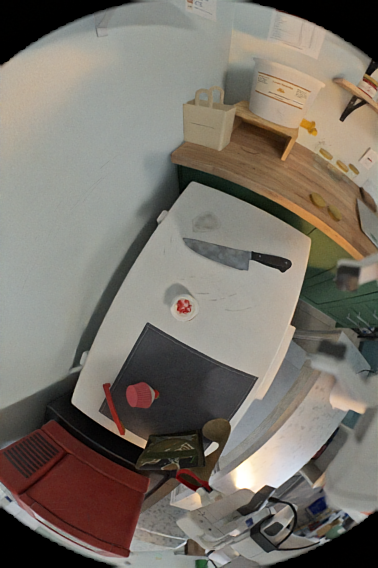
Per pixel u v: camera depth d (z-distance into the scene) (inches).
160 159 17.90
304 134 18.24
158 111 11.20
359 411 10.50
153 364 15.24
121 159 12.41
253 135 20.31
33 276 9.72
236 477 14.34
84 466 7.70
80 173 9.42
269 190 17.27
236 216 18.75
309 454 14.47
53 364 15.35
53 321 13.88
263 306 16.51
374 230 15.88
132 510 4.45
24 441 5.32
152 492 10.12
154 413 14.03
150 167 17.26
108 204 14.78
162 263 17.44
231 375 15.01
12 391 8.19
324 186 18.03
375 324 27.80
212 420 13.77
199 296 16.73
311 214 16.60
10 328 8.22
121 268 24.19
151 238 18.13
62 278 13.35
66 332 16.73
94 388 14.47
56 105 3.44
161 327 16.07
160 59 4.83
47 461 5.28
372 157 11.23
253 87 10.16
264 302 16.60
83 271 16.15
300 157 19.47
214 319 16.26
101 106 6.21
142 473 10.83
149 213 23.78
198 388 14.73
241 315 16.33
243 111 14.19
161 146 16.20
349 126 10.04
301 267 17.46
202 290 16.86
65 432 10.81
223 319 16.25
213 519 2.53
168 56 4.80
